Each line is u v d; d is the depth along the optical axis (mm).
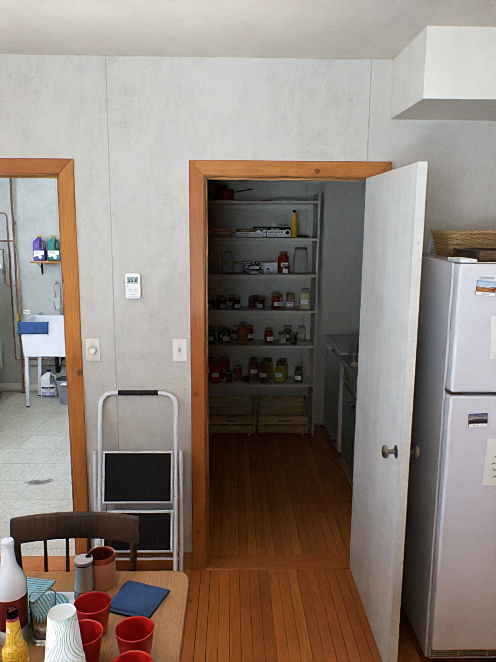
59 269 6271
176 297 2941
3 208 6144
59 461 4628
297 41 2494
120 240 2885
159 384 3021
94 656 1450
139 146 2807
